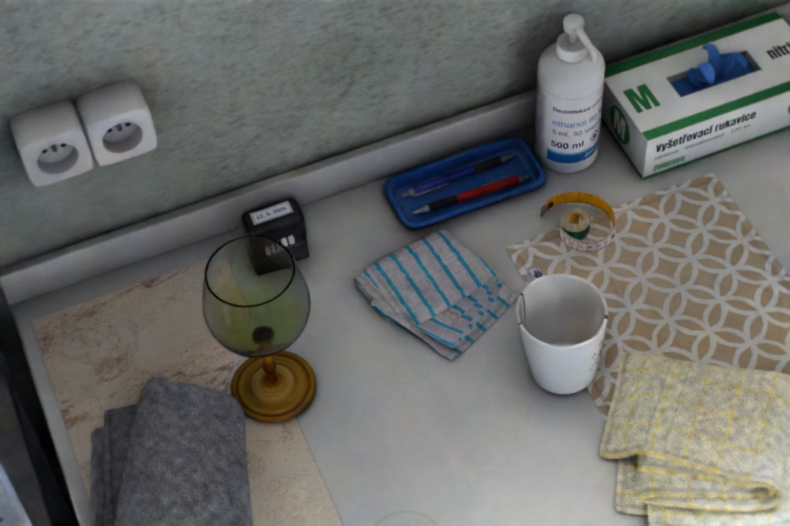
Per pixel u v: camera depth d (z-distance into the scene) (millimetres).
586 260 1637
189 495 1419
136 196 1603
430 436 1510
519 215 1680
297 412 1523
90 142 1462
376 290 1606
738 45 1737
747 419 1467
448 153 1733
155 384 1472
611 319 1588
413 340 1582
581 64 1604
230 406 1496
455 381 1549
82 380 1565
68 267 1618
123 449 1480
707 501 1430
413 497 1469
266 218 1593
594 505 1456
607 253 1641
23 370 1741
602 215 1674
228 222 1668
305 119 1619
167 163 1585
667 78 1712
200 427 1465
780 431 1448
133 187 1591
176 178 1607
